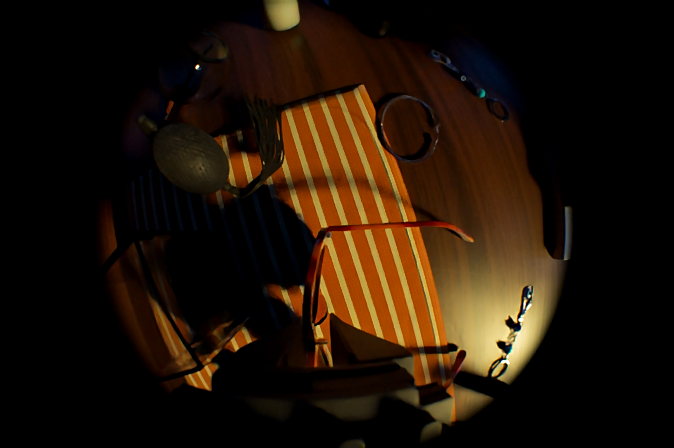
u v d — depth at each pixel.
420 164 0.148
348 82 0.152
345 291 0.143
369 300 0.143
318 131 0.148
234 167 0.147
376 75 0.152
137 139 0.153
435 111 0.150
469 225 0.146
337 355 0.085
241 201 0.146
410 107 0.150
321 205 0.146
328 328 0.142
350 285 0.143
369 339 0.072
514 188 0.147
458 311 0.144
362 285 0.143
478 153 0.148
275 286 0.144
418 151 0.149
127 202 0.148
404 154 0.149
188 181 0.089
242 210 0.146
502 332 0.142
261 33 0.155
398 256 0.144
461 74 0.143
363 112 0.148
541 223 0.145
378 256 0.144
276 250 0.145
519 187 0.147
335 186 0.146
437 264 0.145
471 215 0.147
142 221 0.147
